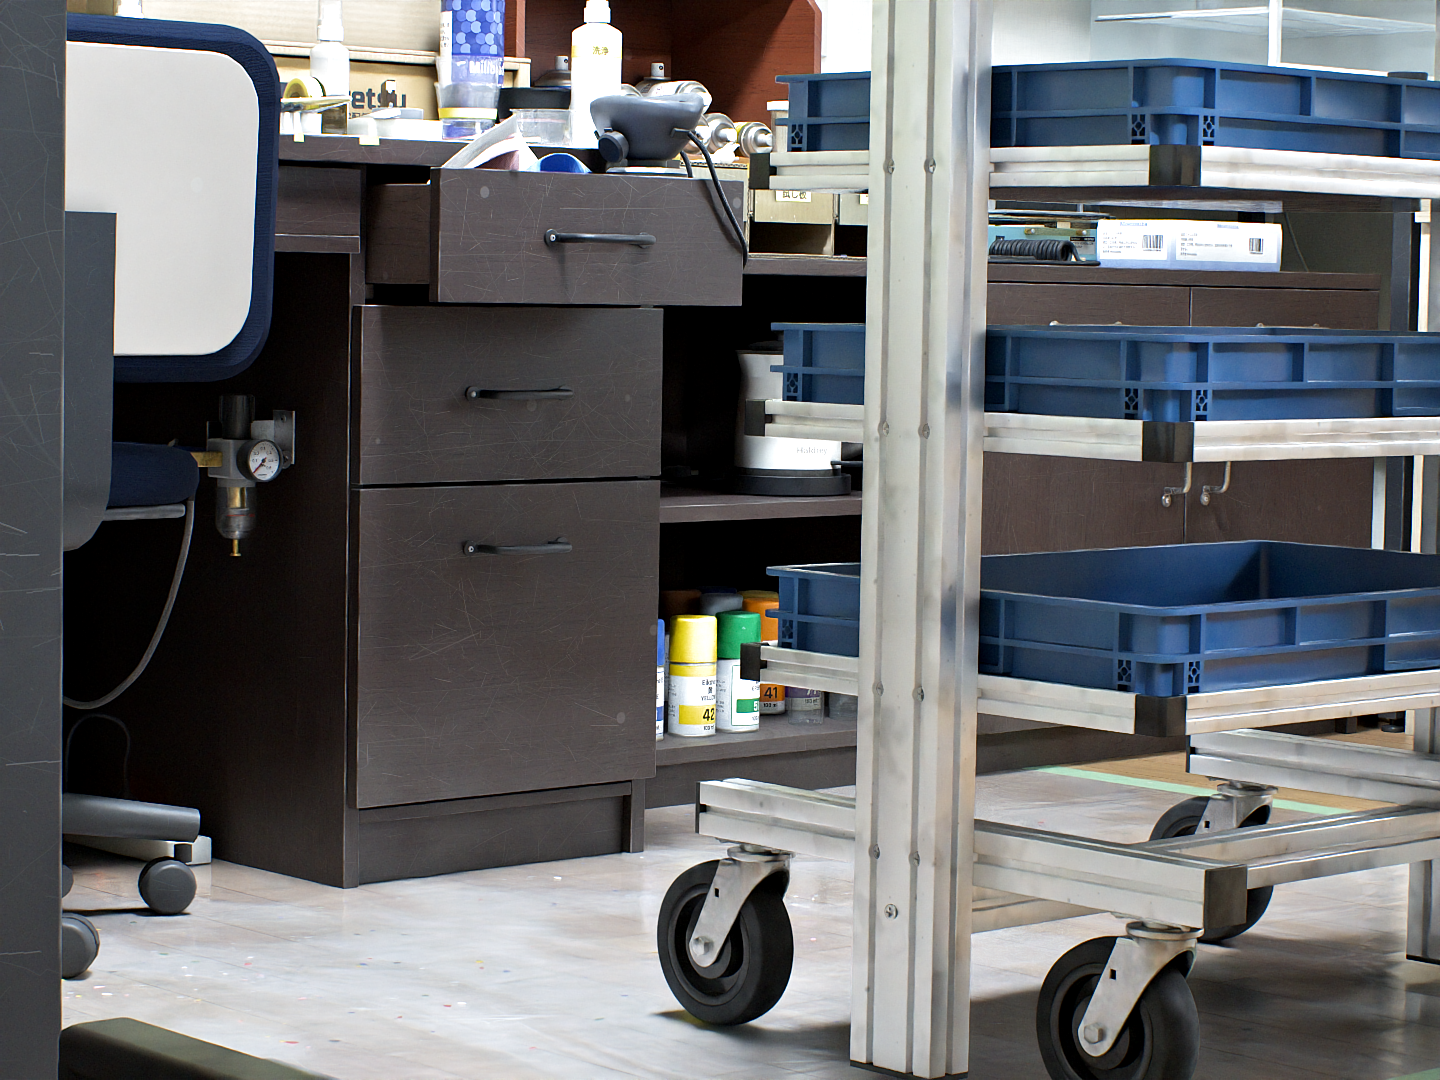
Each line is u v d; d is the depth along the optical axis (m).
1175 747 4.399
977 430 2.465
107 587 3.581
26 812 0.880
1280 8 4.742
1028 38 4.982
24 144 0.867
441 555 3.325
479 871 3.410
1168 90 2.361
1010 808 3.888
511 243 3.211
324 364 3.289
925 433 2.462
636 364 3.472
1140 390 2.375
